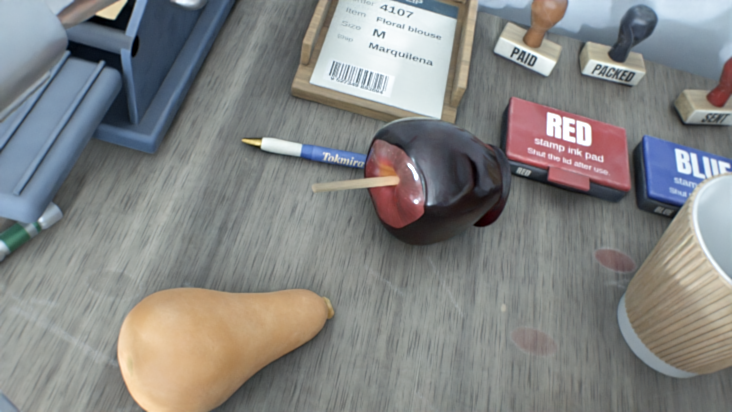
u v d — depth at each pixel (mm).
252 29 546
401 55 544
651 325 410
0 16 100
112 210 420
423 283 436
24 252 392
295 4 576
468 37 541
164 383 309
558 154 503
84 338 369
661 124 582
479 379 404
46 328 368
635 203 519
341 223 451
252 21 552
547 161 496
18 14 103
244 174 458
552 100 571
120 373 362
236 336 329
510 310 437
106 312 381
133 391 322
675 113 595
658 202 505
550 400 405
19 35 102
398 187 411
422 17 579
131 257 404
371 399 383
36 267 388
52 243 399
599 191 506
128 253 405
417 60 545
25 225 388
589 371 423
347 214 456
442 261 449
